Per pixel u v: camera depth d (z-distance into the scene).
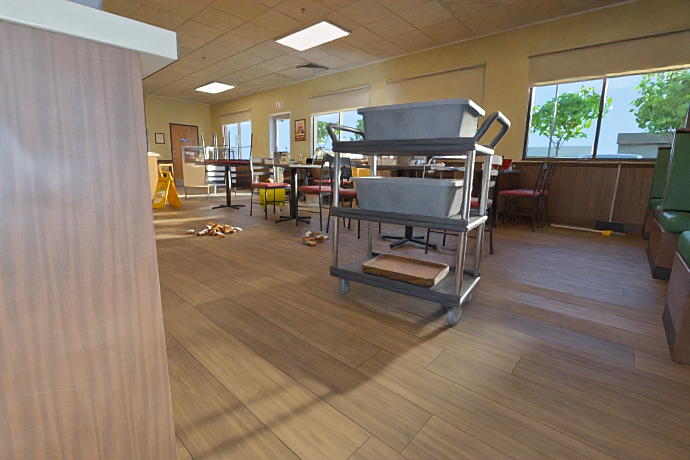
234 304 1.625
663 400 0.977
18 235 0.386
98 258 0.453
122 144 0.455
